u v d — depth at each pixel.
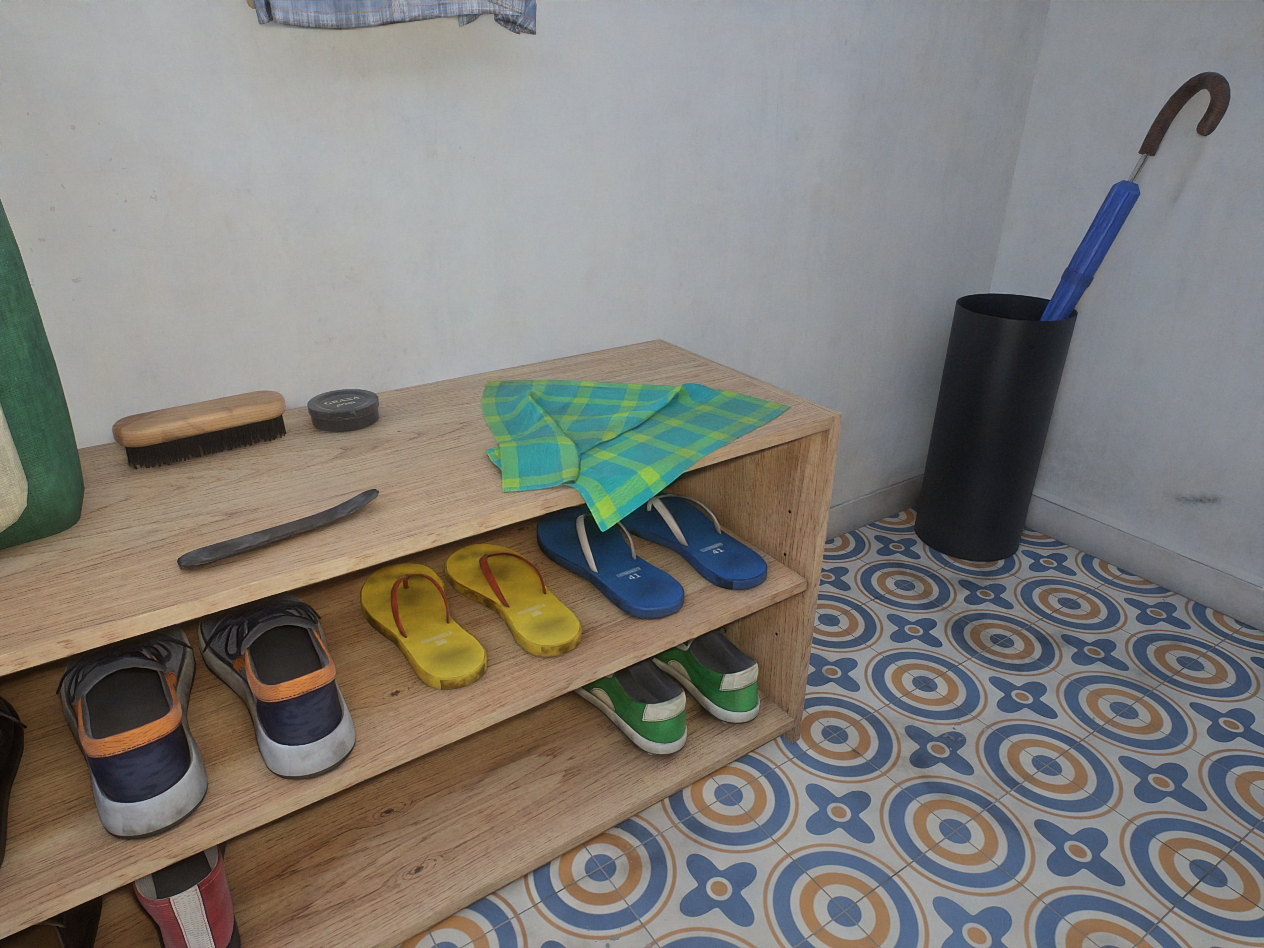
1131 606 1.493
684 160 1.169
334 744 0.760
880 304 1.522
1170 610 1.484
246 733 0.809
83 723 0.706
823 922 0.932
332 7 0.808
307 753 0.744
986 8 1.395
